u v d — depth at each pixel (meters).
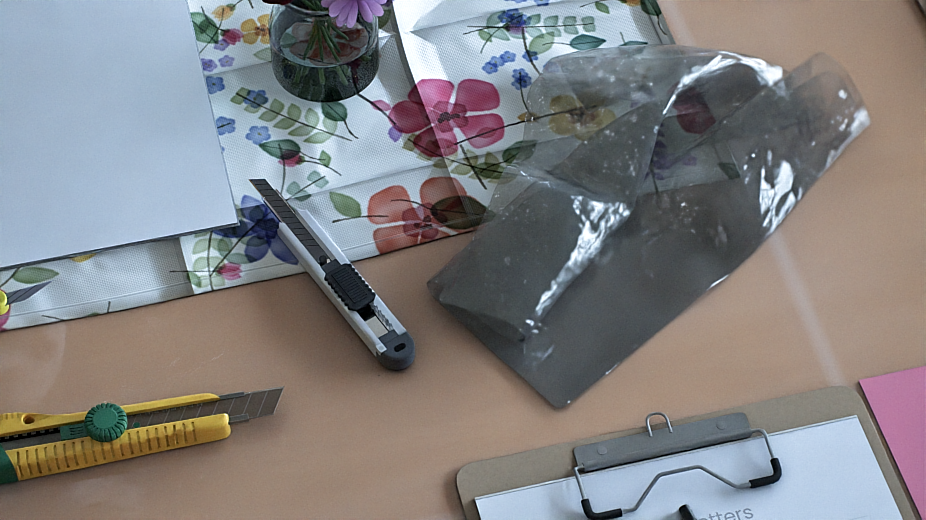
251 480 1.105
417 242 1.207
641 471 1.104
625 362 1.156
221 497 1.098
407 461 1.114
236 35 1.313
